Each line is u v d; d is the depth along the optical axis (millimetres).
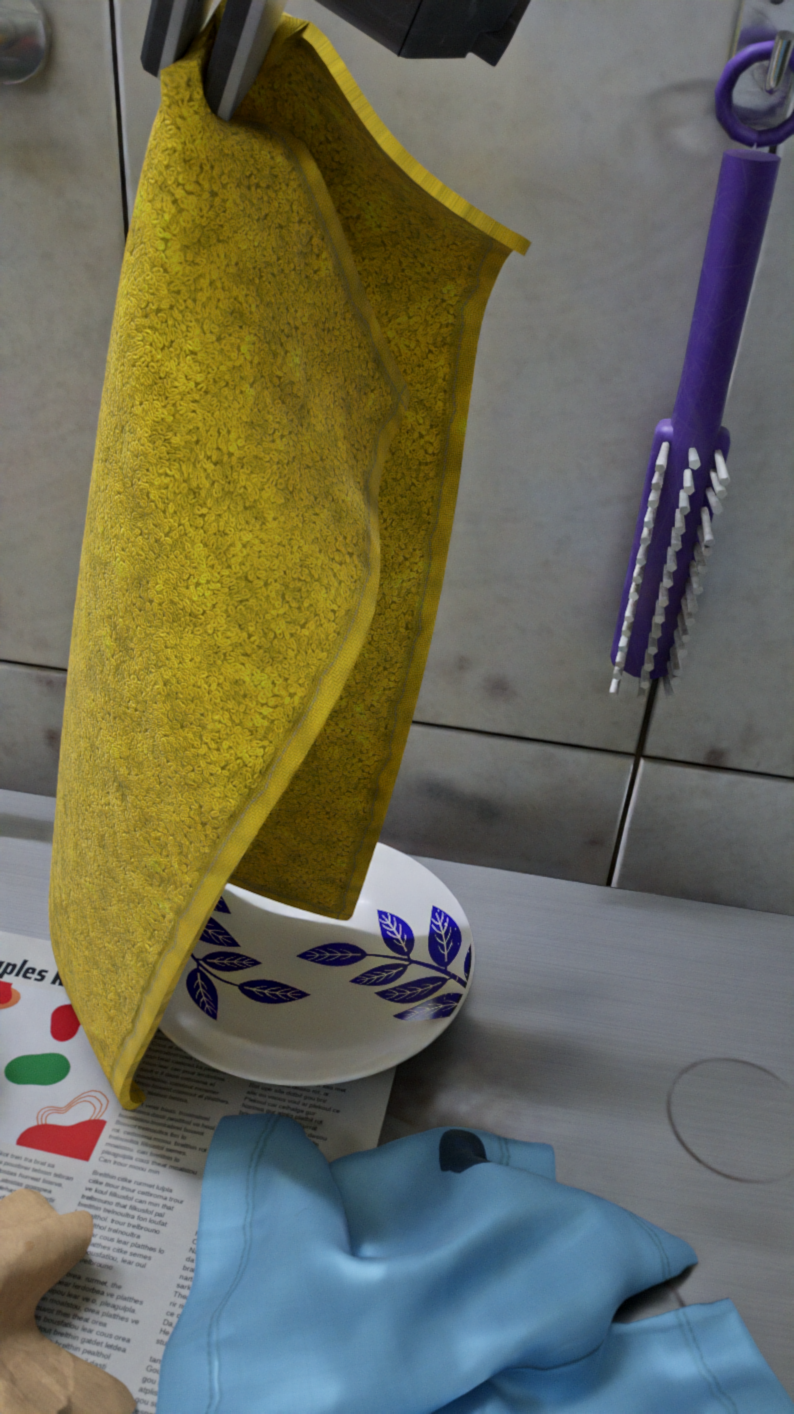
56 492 552
